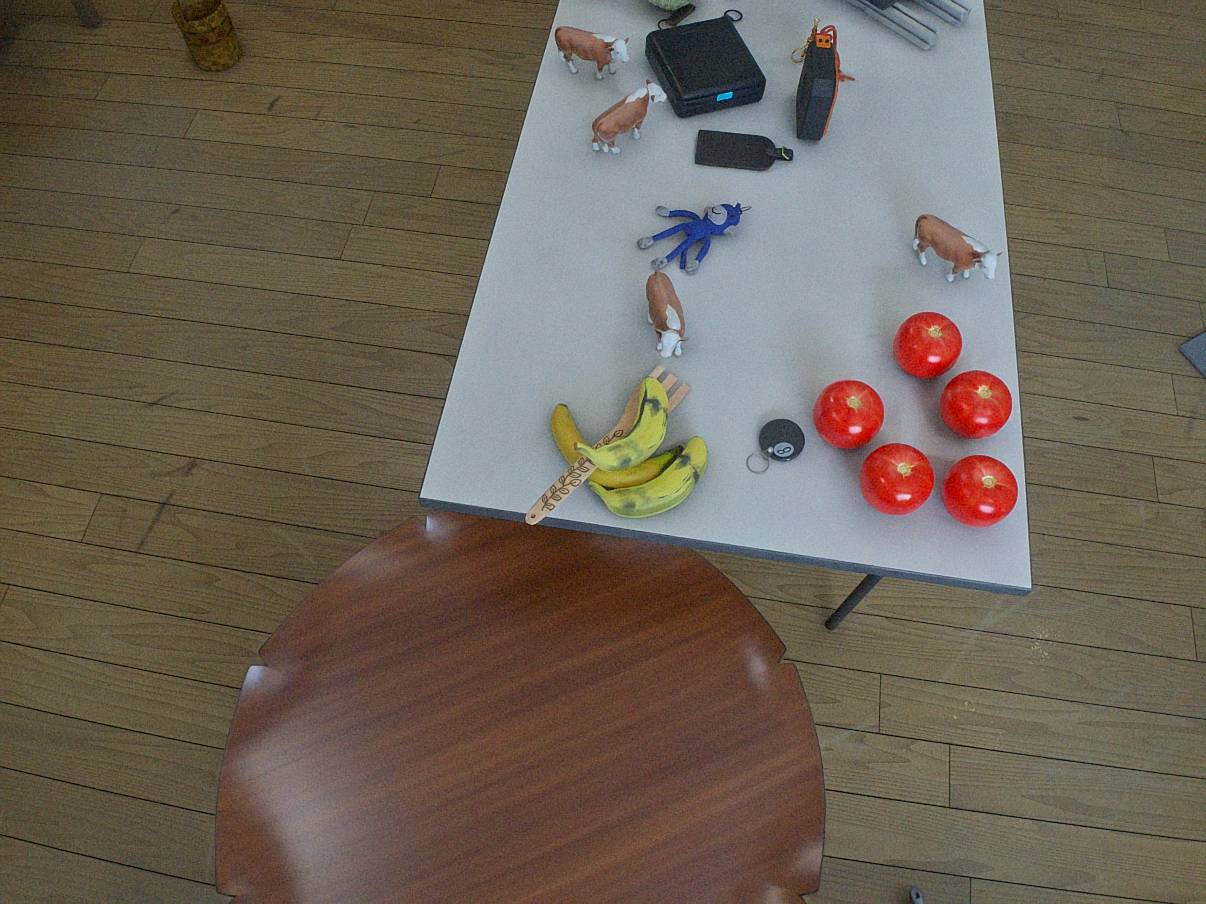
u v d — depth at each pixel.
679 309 1.098
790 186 1.276
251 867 1.079
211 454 1.903
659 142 1.316
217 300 2.092
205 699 1.663
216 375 1.995
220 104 2.401
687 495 1.036
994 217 1.252
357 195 2.241
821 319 1.169
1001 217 1.252
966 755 1.615
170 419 1.943
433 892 1.078
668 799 1.129
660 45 1.345
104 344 2.036
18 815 1.562
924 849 1.542
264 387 1.980
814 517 1.040
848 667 1.693
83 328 2.057
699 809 1.123
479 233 2.182
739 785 1.137
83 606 1.746
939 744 1.625
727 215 1.209
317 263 2.141
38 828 1.552
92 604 1.748
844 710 1.655
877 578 1.428
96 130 2.363
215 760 1.612
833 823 1.563
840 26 1.442
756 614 1.225
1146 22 2.579
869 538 1.027
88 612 1.740
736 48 1.342
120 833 1.551
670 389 1.120
